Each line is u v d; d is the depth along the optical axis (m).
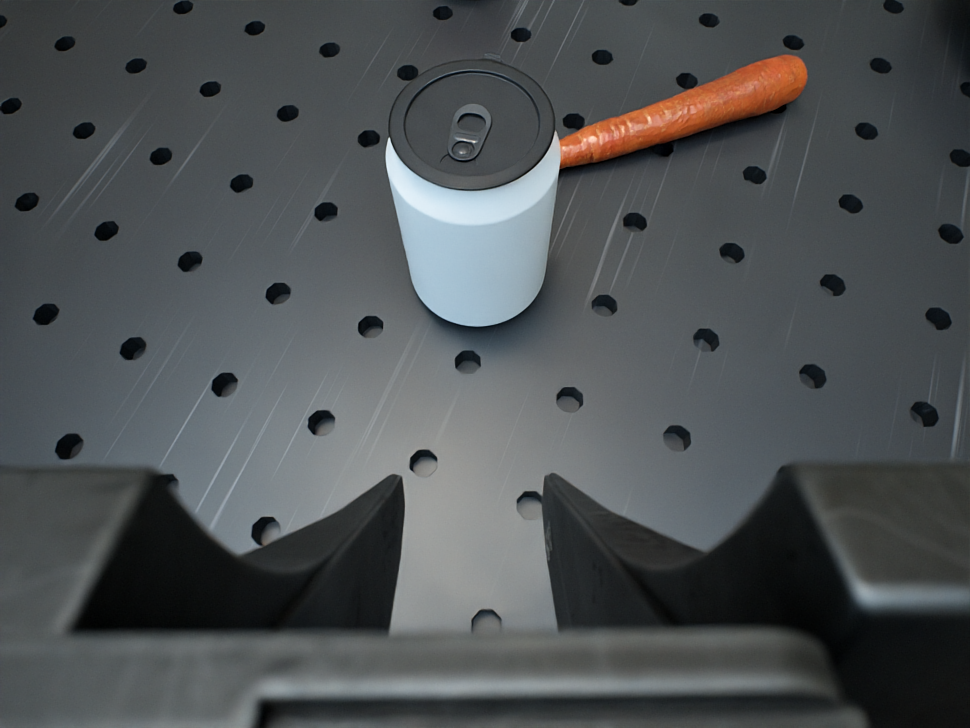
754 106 0.357
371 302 0.333
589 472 0.298
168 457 0.303
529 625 0.274
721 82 0.355
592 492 0.295
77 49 0.404
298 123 0.379
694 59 0.395
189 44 0.404
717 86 0.354
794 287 0.334
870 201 0.354
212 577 0.053
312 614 0.078
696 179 0.361
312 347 0.324
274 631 0.067
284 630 0.068
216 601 0.054
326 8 0.415
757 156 0.366
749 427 0.306
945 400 0.310
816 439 0.303
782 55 0.362
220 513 0.293
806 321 0.326
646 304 0.331
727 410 0.309
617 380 0.315
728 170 0.363
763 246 0.344
